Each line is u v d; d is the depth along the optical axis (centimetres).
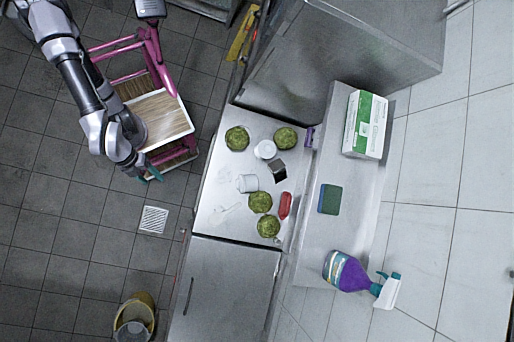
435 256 59.2
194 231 128.5
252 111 145.8
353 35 64.9
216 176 133.1
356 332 76.1
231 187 135.0
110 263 192.8
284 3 72.2
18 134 178.4
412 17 67.4
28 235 177.2
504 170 49.2
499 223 47.8
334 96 83.8
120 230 196.4
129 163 69.1
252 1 238.5
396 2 66.0
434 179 65.1
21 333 171.6
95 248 190.3
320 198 78.9
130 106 111.2
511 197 46.8
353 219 83.5
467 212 54.6
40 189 181.2
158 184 206.7
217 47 226.4
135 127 90.8
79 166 190.1
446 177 61.9
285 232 142.6
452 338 50.0
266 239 139.0
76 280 185.0
